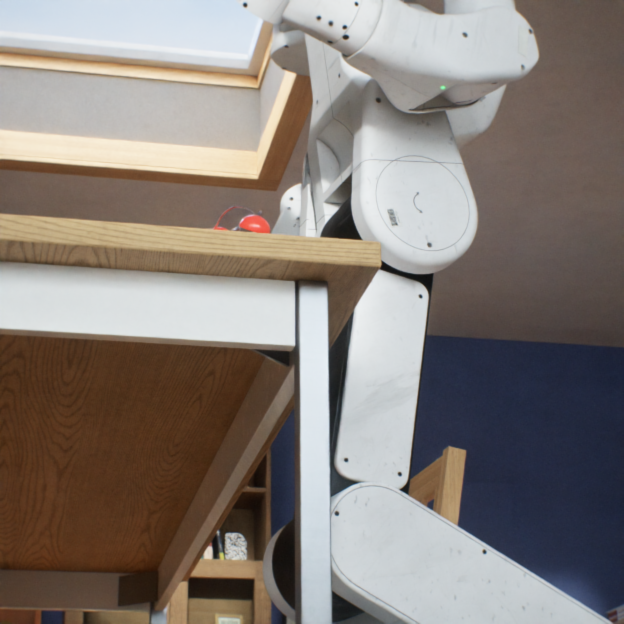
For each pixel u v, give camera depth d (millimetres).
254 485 6570
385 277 1866
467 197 1887
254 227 1714
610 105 5009
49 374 1818
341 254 1519
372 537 1695
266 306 1538
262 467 6392
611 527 6848
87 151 5353
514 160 5371
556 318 6823
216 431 2043
